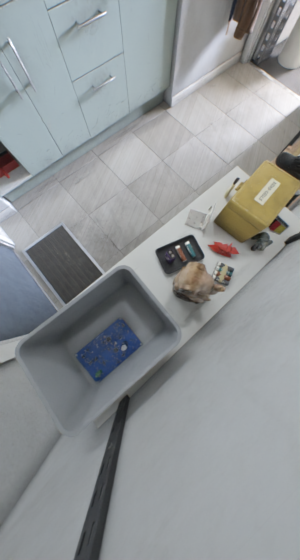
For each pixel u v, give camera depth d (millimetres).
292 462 96
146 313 385
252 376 166
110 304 388
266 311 243
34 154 1067
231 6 1125
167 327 344
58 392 274
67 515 196
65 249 1172
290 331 178
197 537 99
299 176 834
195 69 1350
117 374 325
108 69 990
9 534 255
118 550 125
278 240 428
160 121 1430
